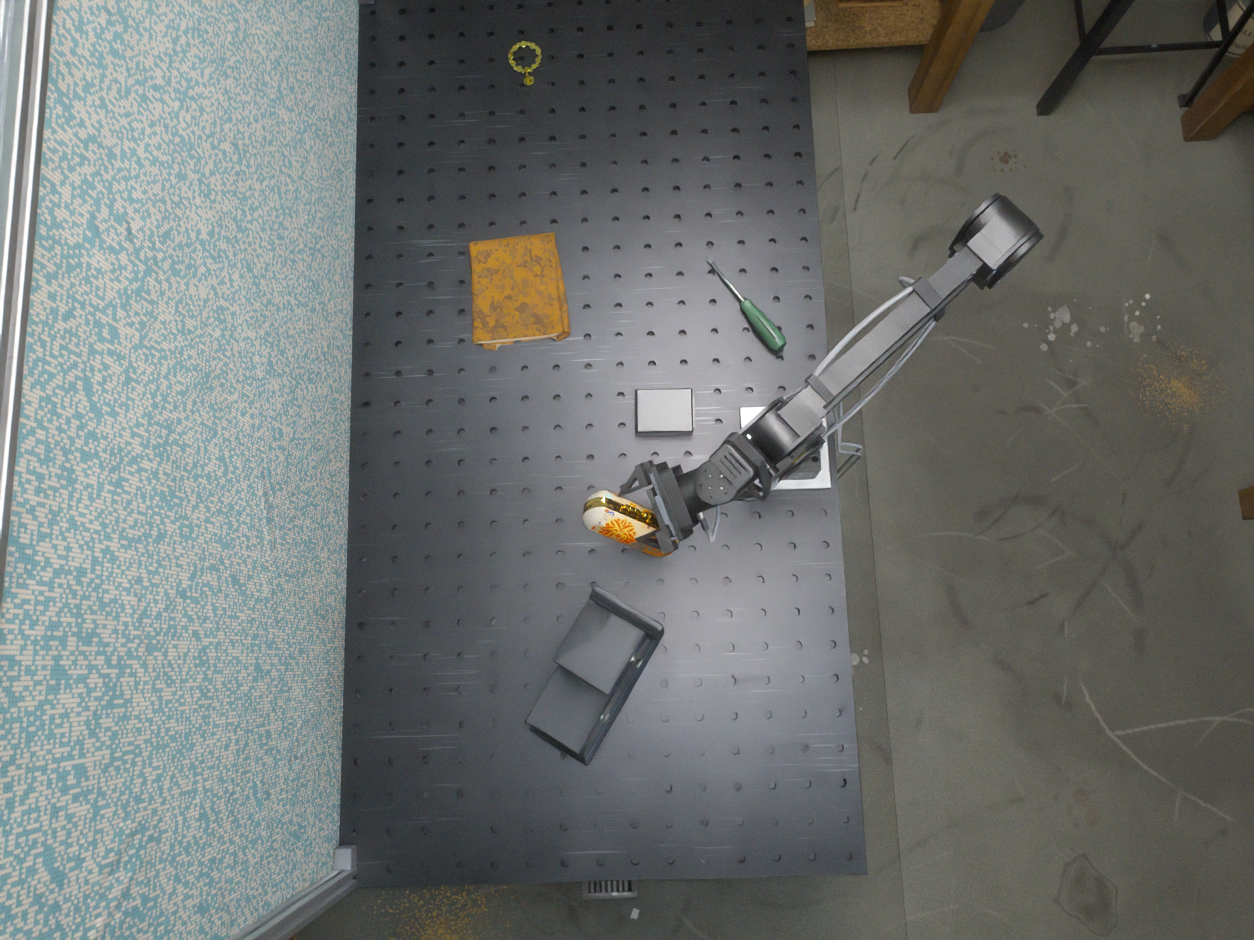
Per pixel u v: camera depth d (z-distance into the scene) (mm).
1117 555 2185
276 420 1239
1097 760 2103
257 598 1161
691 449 1518
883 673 2153
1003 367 2275
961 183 2366
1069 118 2389
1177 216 2332
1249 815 2073
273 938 1117
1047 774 2101
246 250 1167
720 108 1627
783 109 1623
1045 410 2253
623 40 1657
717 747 1431
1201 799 2082
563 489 1512
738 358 1544
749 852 1402
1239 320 2278
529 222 1599
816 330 1548
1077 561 2185
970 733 2122
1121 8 2056
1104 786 2093
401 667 1468
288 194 1313
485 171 1619
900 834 2087
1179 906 2044
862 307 2314
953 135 2390
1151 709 2120
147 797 901
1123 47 2182
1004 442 2241
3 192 695
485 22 1671
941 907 2057
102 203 862
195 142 1045
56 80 803
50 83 794
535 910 2081
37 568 752
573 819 1419
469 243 1580
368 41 1671
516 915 2081
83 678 807
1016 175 2365
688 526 1234
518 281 1569
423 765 1440
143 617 903
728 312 1559
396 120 1642
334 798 1410
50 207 787
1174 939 2032
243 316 1150
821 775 1419
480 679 1461
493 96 1645
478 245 1574
